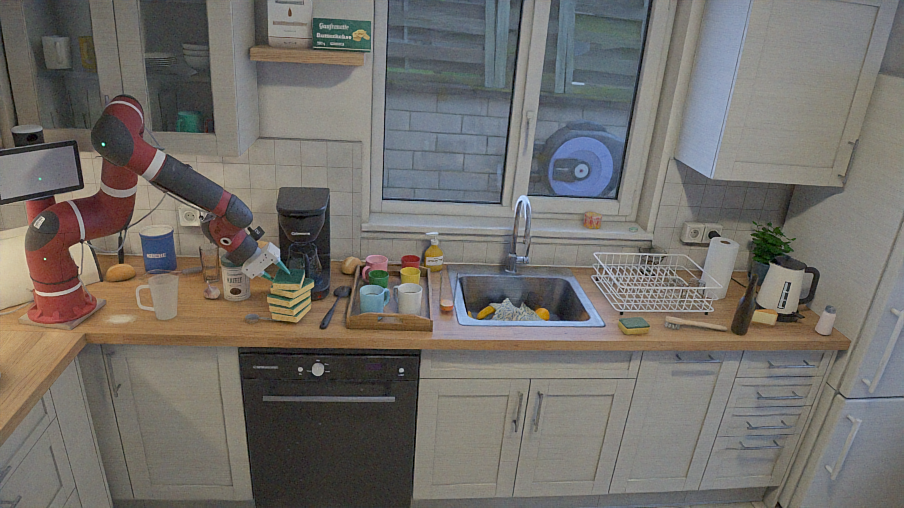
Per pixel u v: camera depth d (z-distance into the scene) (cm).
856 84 205.0
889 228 200.4
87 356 190.2
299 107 221.4
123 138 151.0
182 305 203.1
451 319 208.6
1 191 164.3
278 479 216.9
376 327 197.8
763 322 220.7
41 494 165.2
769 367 215.0
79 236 175.6
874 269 206.7
